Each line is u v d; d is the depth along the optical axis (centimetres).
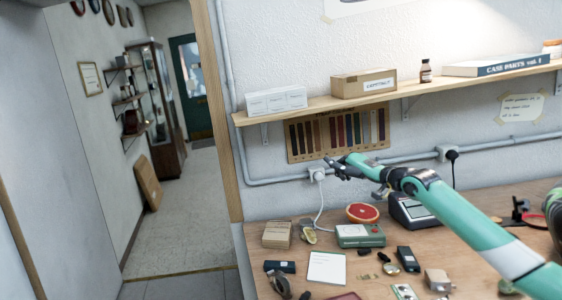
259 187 130.2
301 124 121.4
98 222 222.5
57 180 179.0
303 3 110.8
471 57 112.6
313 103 108.2
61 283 164.9
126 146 335.7
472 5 108.2
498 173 123.3
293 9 111.5
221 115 122.1
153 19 580.9
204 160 506.3
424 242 100.6
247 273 141.6
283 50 115.4
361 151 123.2
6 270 135.0
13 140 147.2
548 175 122.5
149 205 379.2
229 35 115.0
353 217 112.9
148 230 320.1
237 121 104.3
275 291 93.1
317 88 118.3
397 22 110.9
